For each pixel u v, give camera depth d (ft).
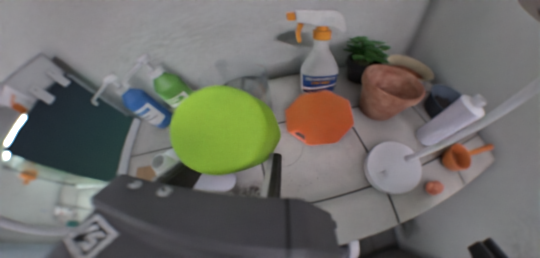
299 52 1.149
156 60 0.919
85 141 0.707
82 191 0.967
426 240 1.157
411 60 1.029
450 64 0.747
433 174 0.623
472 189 0.684
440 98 0.825
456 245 0.638
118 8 0.440
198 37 0.853
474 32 0.376
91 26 0.444
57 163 0.444
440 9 0.513
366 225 0.579
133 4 0.464
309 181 0.788
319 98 0.896
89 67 0.700
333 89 1.080
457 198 0.850
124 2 0.424
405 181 0.613
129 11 0.494
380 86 0.916
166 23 0.677
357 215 0.624
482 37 0.338
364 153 0.815
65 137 0.544
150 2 0.500
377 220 0.580
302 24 0.628
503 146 0.411
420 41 0.934
